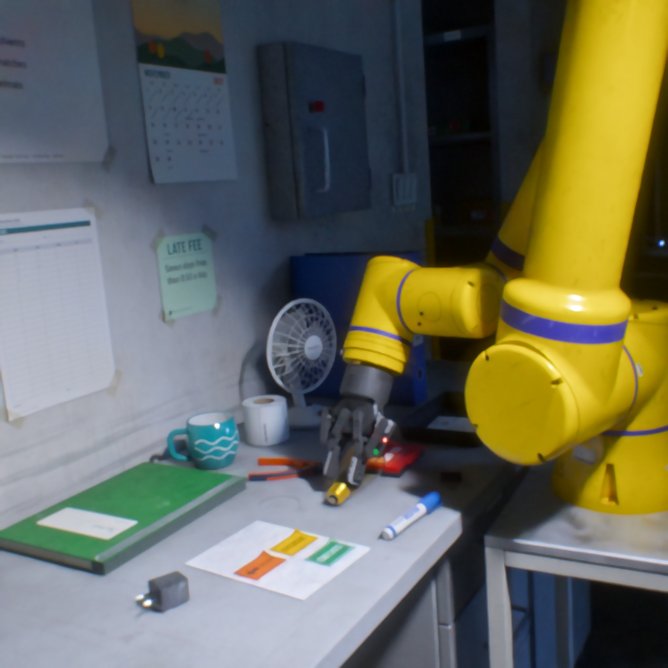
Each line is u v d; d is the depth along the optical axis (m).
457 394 1.606
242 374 1.614
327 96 1.703
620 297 0.962
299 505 1.167
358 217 2.011
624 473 1.113
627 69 0.856
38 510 1.191
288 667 0.775
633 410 1.074
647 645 2.021
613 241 0.924
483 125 3.770
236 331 1.593
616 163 0.889
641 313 1.088
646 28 0.844
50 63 1.187
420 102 2.310
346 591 0.912
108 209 1.294
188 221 1.462
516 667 1.438
